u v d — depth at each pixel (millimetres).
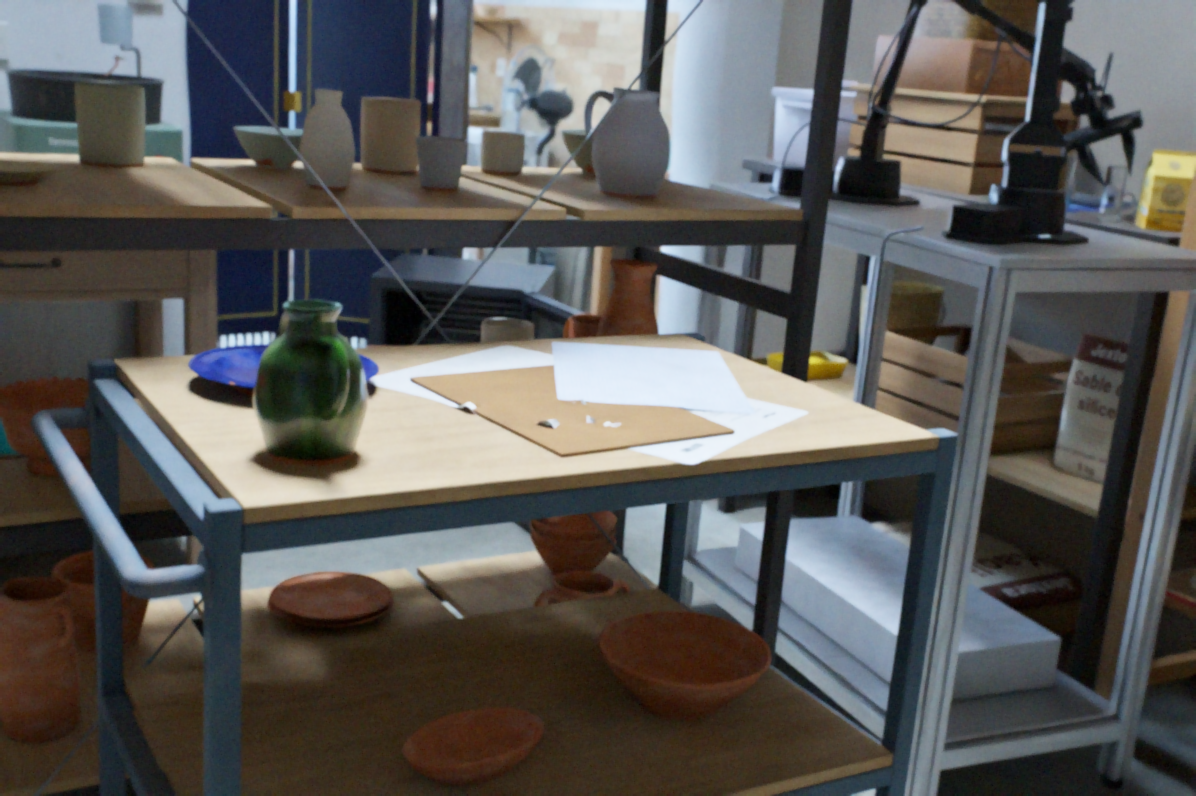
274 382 1152
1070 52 2650
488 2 7224
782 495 2072
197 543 3163
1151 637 2488
